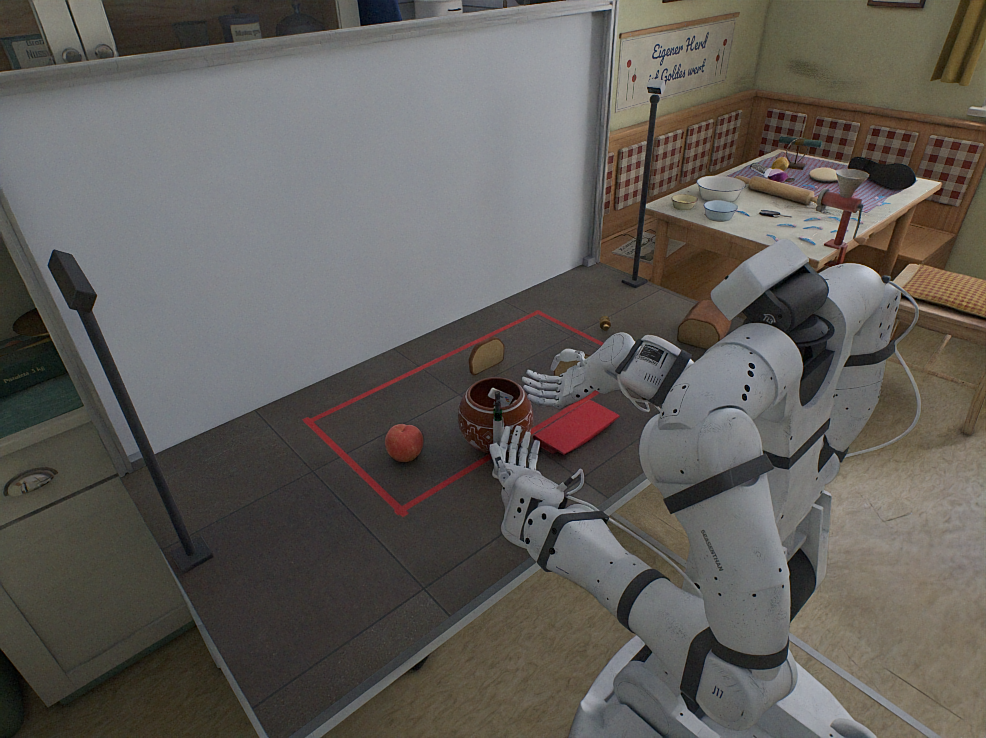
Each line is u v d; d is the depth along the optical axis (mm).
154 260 1296
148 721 1719
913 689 1731
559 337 1837
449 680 1789
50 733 1701
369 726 1692
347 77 1400
